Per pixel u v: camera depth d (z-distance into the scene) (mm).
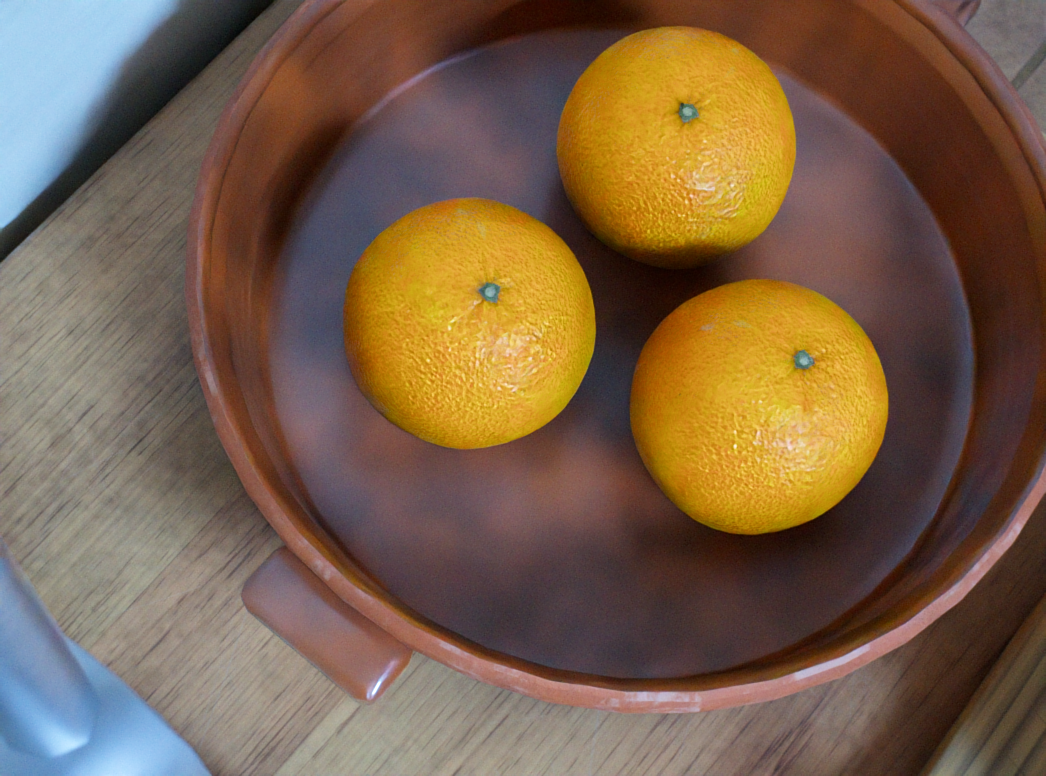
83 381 671
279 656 641
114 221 694
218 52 752
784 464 602
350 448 660
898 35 680
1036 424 626
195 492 659
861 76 702
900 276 694
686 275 690
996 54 1801
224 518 657
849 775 637
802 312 611
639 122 634
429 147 703
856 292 691
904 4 673
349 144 700
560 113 710
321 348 672
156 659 638
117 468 661
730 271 691
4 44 627
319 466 657
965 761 622
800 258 695
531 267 611
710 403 601
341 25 666
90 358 675
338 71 679
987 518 614
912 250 698
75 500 656
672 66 638
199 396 672
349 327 627
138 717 241
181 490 659
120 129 727
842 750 640
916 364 682
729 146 633
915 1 670
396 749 632
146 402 670
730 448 601
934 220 702
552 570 648
